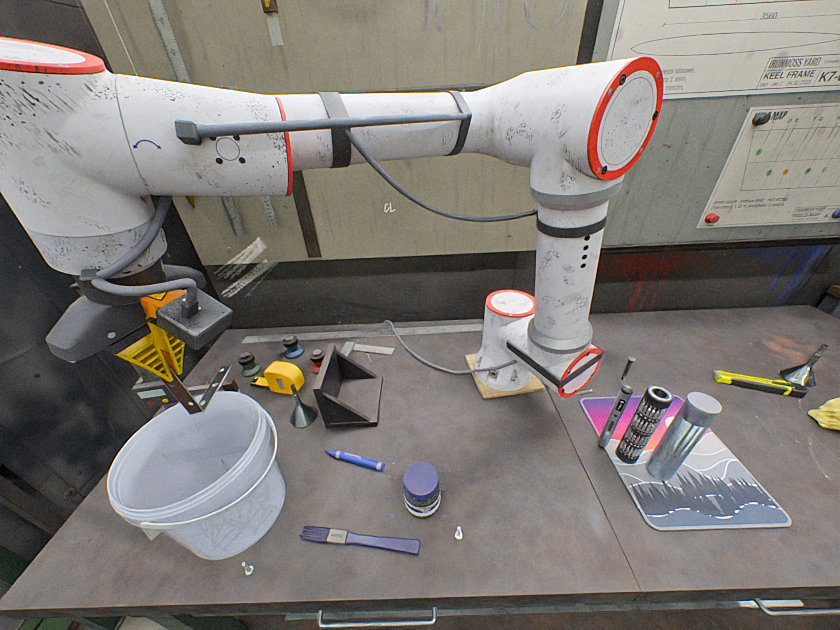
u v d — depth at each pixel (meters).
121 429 0.919
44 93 0.180
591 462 0.630
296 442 0.698
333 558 0.515
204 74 0.705
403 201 0.862
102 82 0.202
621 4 0.659
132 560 0.525
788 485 0.578
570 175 0.382
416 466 0.560
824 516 0.534
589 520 0.545
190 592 0.487
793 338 0.911
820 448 0.634
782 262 1.026
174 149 0.221
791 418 0.693
